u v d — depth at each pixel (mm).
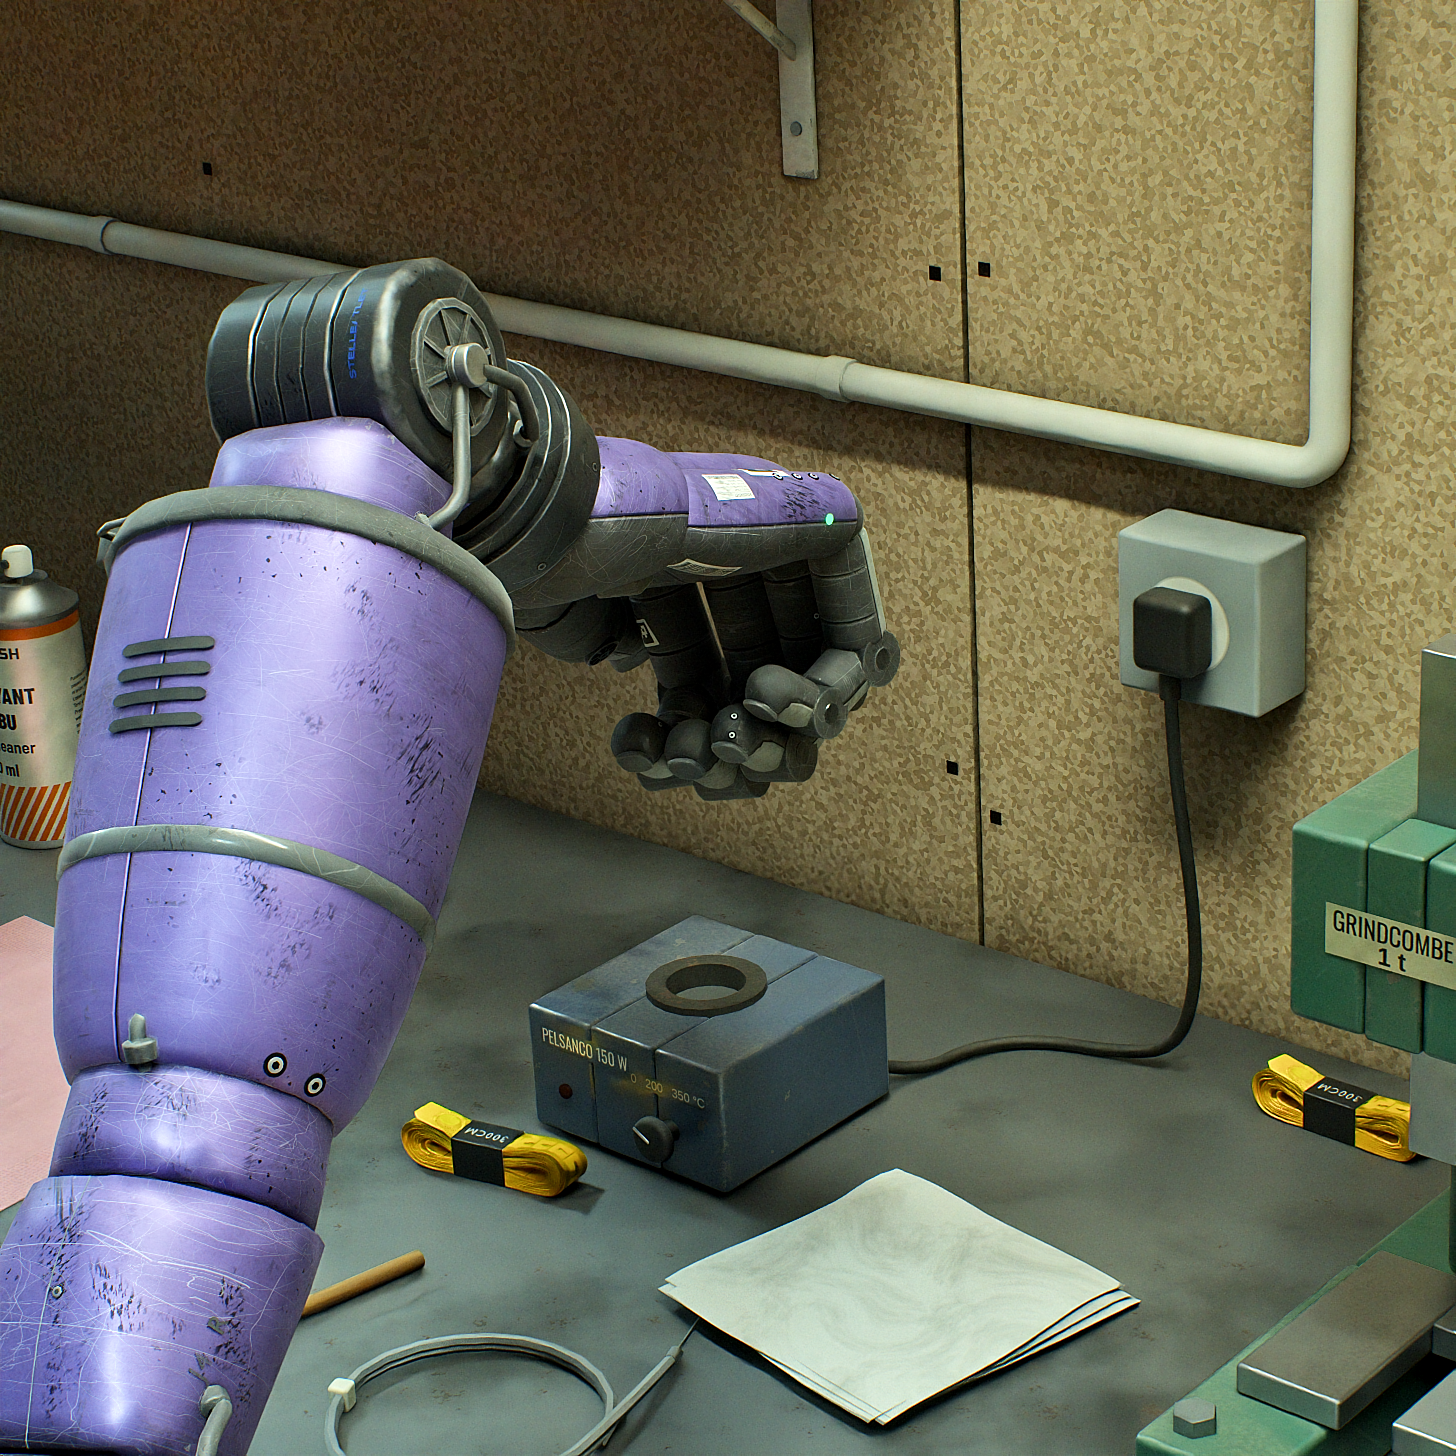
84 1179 1120
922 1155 1761
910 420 1891
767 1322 1603
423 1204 1742
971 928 1984
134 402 2333
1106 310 1781
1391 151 1643
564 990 1791
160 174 2239
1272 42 1666
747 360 1927
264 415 1254
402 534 1189
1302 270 1697
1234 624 1734
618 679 2110
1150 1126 1776
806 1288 1629
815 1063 1758
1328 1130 1754
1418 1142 1436
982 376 1849
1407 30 1617
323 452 1221
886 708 1972
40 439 2415
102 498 2391
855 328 1896
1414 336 1667
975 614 1914
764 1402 1564
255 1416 1122
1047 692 1890
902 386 1860
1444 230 1638
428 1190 1754
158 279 2274
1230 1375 1494
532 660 2155
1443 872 1342
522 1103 1833
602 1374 1576
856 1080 1788
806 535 1417
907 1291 1626
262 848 1144
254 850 1143
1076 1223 1693
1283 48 1664
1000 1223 1678
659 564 1360
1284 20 1658
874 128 1842
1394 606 1724
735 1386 1577
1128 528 1766
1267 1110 1779
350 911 1156
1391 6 1619
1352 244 1661
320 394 1240
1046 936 1948
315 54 2107
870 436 1914
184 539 1192
